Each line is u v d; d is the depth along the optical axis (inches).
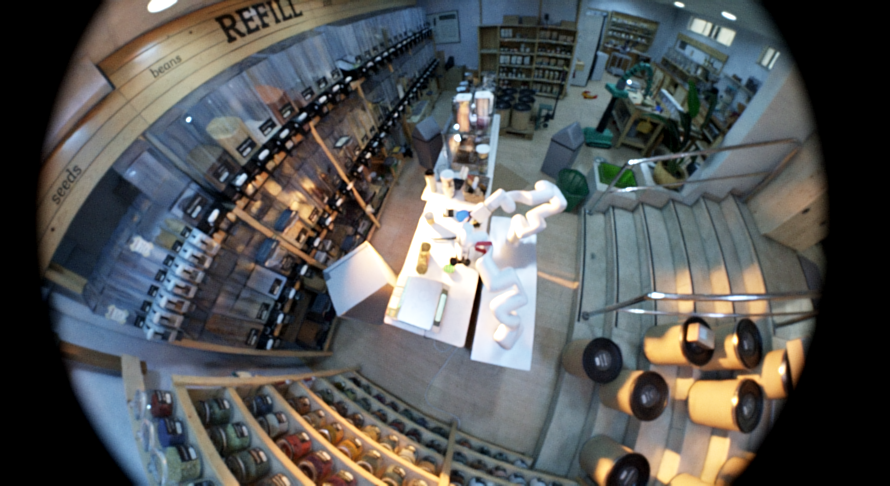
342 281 58.14
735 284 28.10
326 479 20.00
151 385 14.88
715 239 37.73
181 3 13.87
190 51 23.04
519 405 54.64
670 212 56.42
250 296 48.00
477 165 67.18
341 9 62.90
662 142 96.17
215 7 23.17
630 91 98.92
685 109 109.68
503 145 132.73
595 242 75.70
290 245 54.50
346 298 54.76
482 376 62.90
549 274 79.31
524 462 38.31
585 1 93.22
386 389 64.87
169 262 22.82
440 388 62.81
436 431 48.05
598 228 78.90
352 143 82.16
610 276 64.02
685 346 26.02
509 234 57.19
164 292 20.66
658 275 49.77
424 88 158.99
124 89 12.94
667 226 57.06
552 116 127.75
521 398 55.88
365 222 102.76
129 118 15.77
